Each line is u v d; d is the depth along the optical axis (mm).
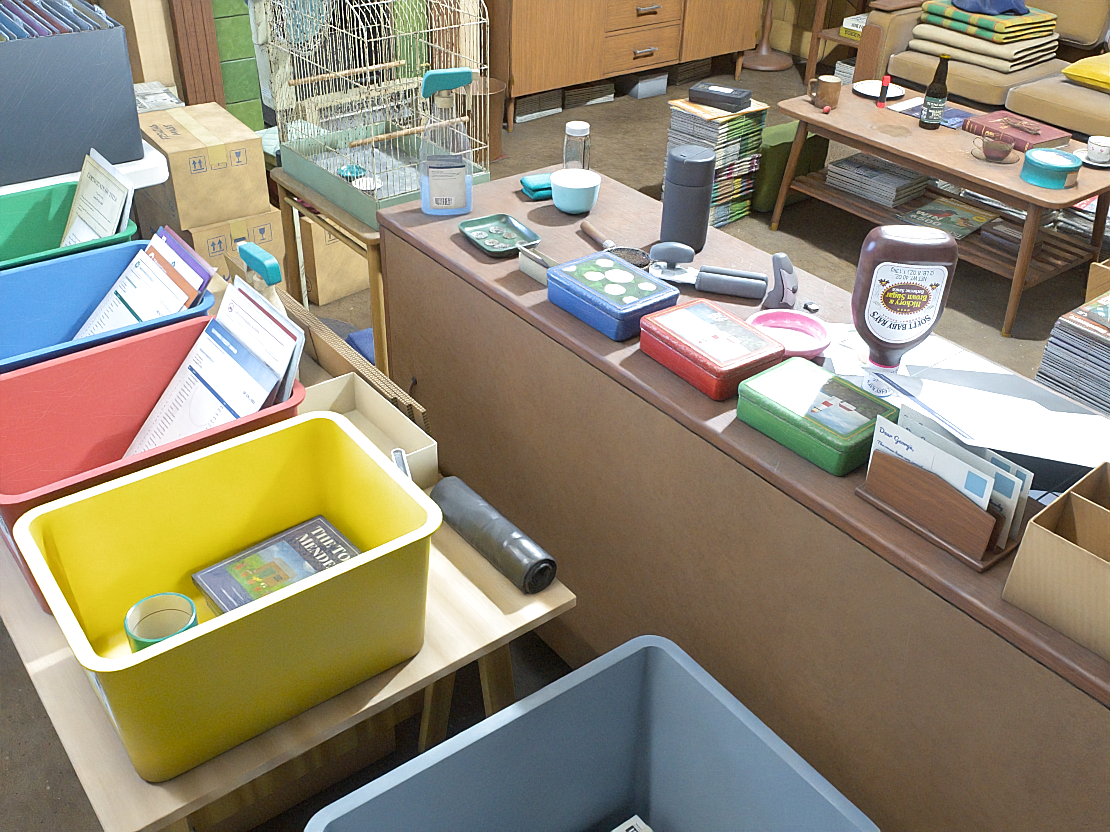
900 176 3574
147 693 1063
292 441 1368
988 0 4076
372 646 1250
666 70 5223
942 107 3333
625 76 5036
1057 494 1252
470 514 1472
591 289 1544
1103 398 2493
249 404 1438
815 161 3955
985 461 1116
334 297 3240
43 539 1208
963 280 3498
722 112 3532
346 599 1177
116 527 1263
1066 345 2514
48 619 1348
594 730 1478
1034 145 3196
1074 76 3910
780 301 1600
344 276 3235
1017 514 1144
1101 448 1289
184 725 1121
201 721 1134
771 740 1337
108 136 2097
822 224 3846
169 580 1340
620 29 4664
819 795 1276
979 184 3119
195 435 1333
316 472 1412
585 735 1470
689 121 3563
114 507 1250
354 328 3046
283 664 1168
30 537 1163
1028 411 1354
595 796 1558
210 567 1345
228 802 1568
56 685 1260
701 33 4941
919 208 3510
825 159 3983
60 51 1969
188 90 3690
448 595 1407
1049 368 2581
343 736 1664
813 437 1270
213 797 1152
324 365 1861
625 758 1563
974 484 1111
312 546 1384
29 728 1878
